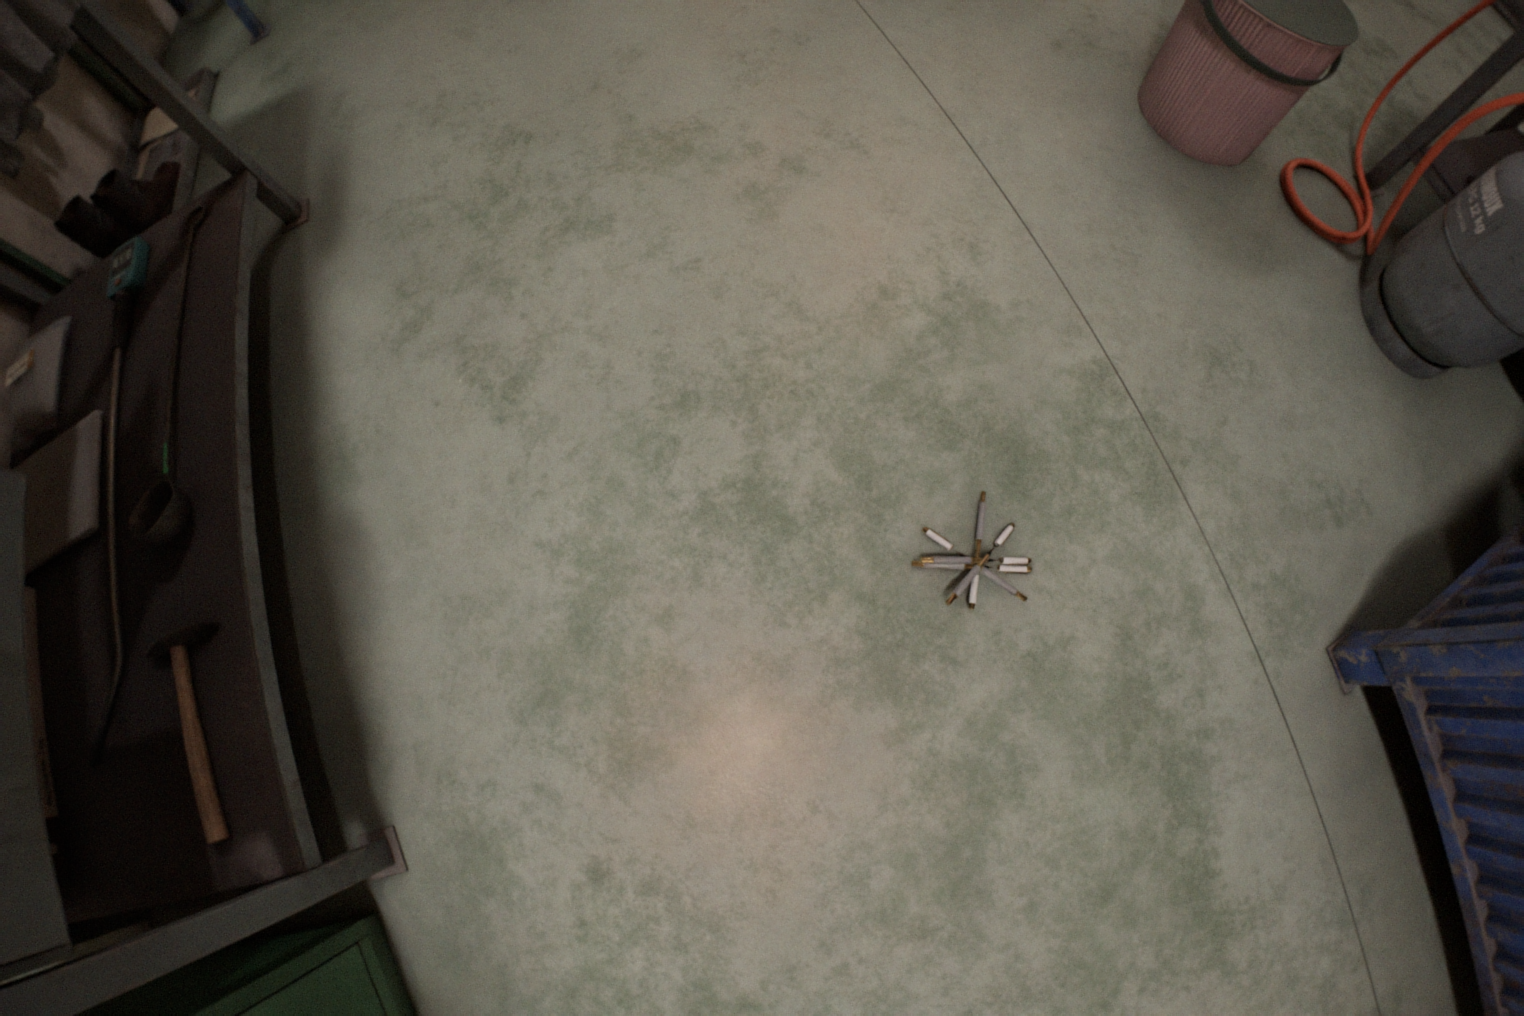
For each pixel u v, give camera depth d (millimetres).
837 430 862
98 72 957
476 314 924
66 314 768
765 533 822
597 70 1086
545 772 733
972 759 737
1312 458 847
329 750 732
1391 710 731
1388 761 709
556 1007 642
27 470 658
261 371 905
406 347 910
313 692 755
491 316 922
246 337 769
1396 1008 591
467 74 1101
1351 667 720
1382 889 652
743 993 653
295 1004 466
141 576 632
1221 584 794
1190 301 926
